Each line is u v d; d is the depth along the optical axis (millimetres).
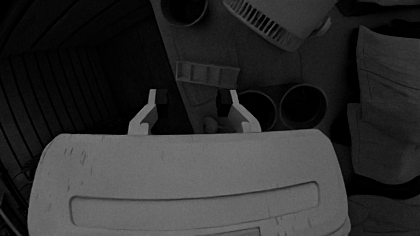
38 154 842
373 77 308
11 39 583
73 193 76
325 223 81
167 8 398
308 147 112
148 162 93
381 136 313
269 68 471
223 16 454
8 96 760
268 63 467
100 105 1501
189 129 1571
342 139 455
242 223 80
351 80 390
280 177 97
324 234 78
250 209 87
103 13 875
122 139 100
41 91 989
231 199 89
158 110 136
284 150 108
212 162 99
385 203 368
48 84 1048
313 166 103
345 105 447
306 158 107
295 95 477
